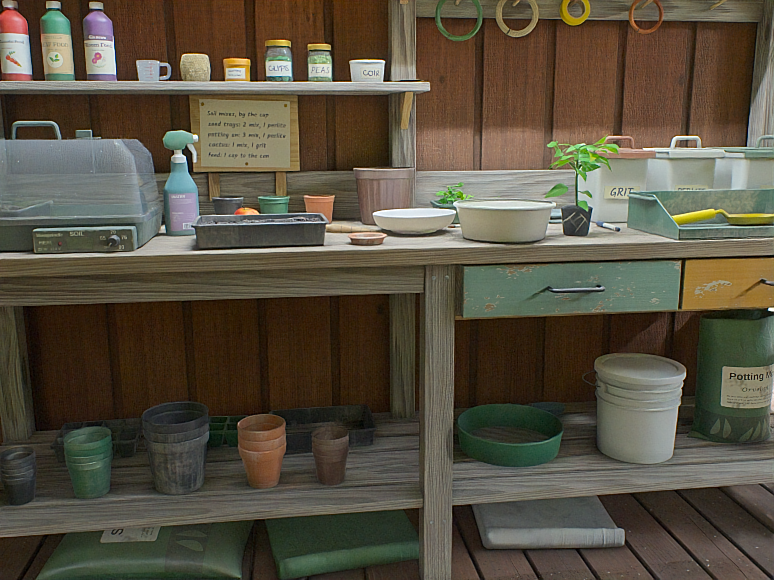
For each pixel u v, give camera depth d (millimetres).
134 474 1928
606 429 2009
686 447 2088
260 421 1901
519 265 1677
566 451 2053
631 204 1924
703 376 2118
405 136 2129
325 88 1938
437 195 2057
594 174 2028
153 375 2264
